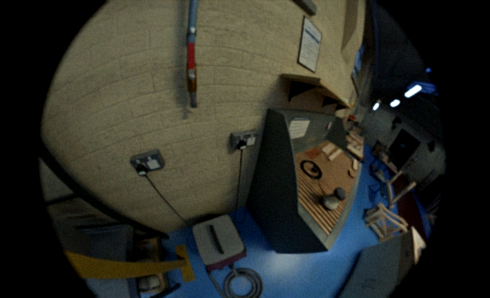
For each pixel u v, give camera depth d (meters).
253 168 0.809
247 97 0.425
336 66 0.520
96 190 0.220
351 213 1.107
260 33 0.245
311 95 0.610
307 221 0.420
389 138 2.847
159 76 0.215
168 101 0.283
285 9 0.171
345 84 0.772
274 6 0.158
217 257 0.483
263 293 0.464
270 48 0.304
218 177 0.672
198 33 0.180
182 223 0.872
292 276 0.586
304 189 0.592
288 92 0.505
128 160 0.298
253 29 0.226
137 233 0.615
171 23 0.119
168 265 0.395
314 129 0.922
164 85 0.243
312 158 0.879
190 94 0.267
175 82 0.256
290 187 0.495
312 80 0.289
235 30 0.213
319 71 0.490
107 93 0.132
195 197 0.690
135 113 0.234
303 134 0.852
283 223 0.601
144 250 0.487
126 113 0.212
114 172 0.271
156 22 0.093
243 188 0.949
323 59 0.430
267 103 0.494
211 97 0.355
